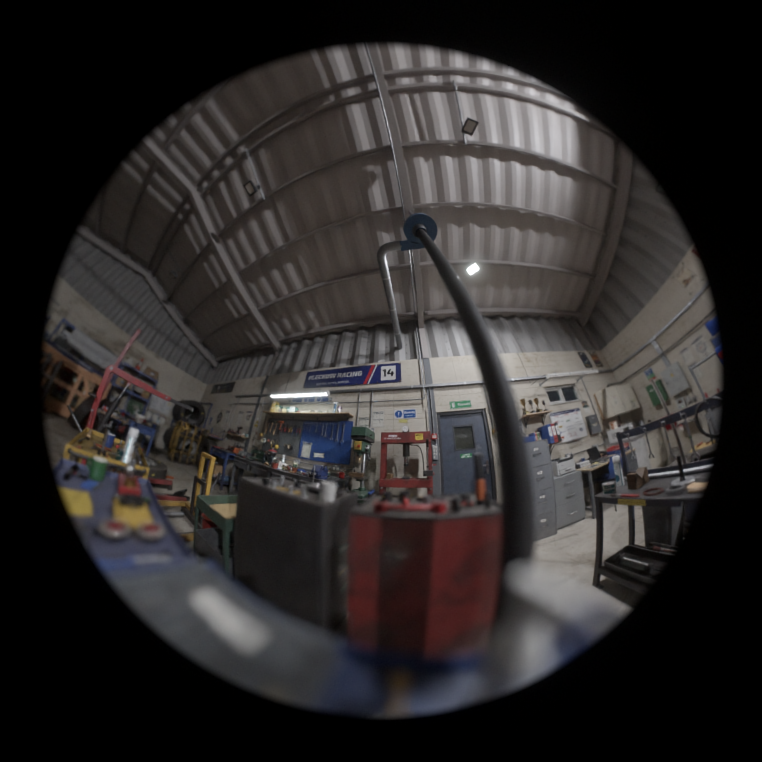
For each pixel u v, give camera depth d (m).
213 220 1.789
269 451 2.498
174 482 1.429
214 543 0.593
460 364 3.018
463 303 0.633
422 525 0.465
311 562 0.434
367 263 2.989
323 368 3.731
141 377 2.343
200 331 4.395
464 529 0.421
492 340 0.510
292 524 0.533
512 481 0.305
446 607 0.260
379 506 0.573
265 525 0.538
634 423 1.196
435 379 2.987
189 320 3.984
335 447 2.732
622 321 1.452
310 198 1.931
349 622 0.262
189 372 4.334
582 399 1.962
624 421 1.369
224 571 0.369
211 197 1.353
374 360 3.554
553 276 2.348
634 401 1.194
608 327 1.892
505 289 2.952
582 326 2.621
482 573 0.309
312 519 0.538
